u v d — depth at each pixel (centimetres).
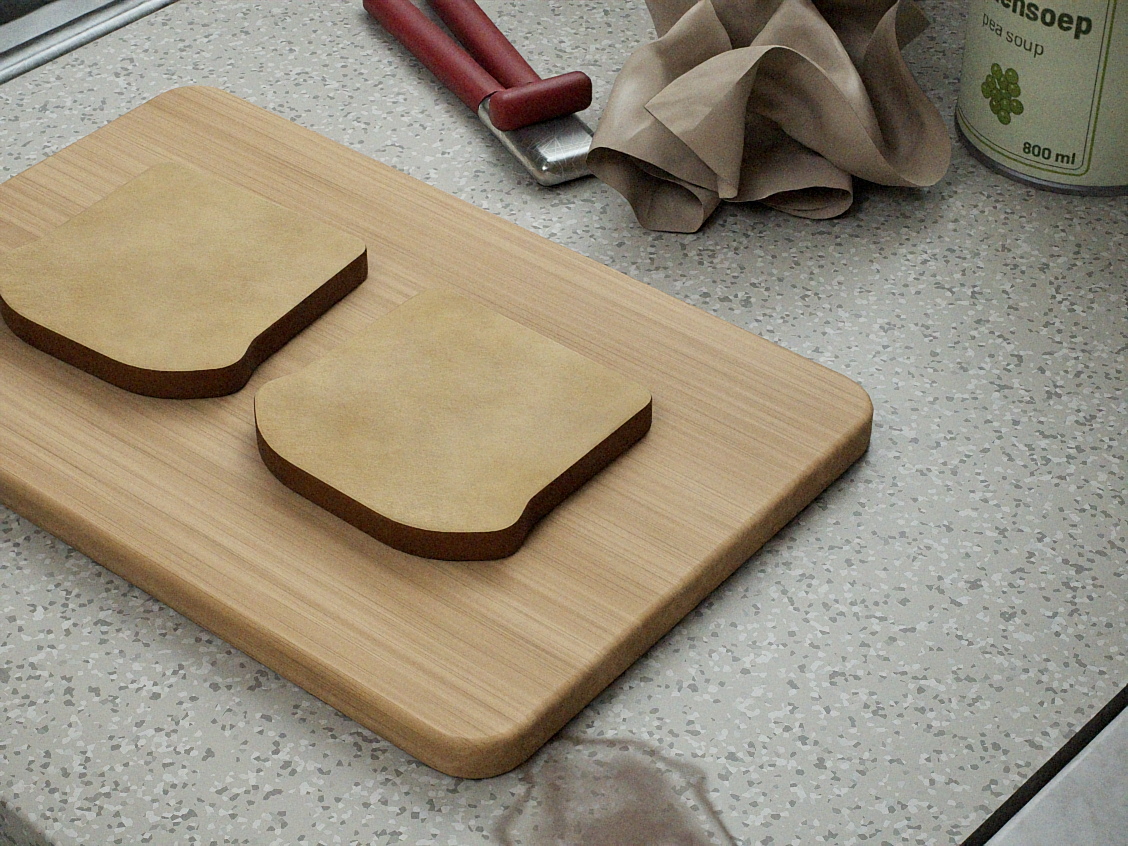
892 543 79.6
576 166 95.4
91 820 70.3
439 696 72.0
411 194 92.7
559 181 95.5
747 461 80.4
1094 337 88.3
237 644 75.4
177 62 103.4
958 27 105.7
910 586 78.0
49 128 99.3
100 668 75.1
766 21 99.0
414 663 73.0
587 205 95.0
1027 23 92.1
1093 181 95.0
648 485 79.4
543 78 102.4
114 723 73.3
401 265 89.0
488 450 78.8
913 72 102.8
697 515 78.3
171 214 89.3
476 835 69.9
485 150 98.0
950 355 87.5
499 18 106.3
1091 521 80.5
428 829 70.1
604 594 75.4
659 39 94.1
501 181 96.3
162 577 76.3
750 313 89.5
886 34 94.1
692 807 70.7
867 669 75.1
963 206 94.9
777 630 76.5
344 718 73.5
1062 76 92.5
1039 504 81.2
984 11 94.1
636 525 77.9
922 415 84.8
